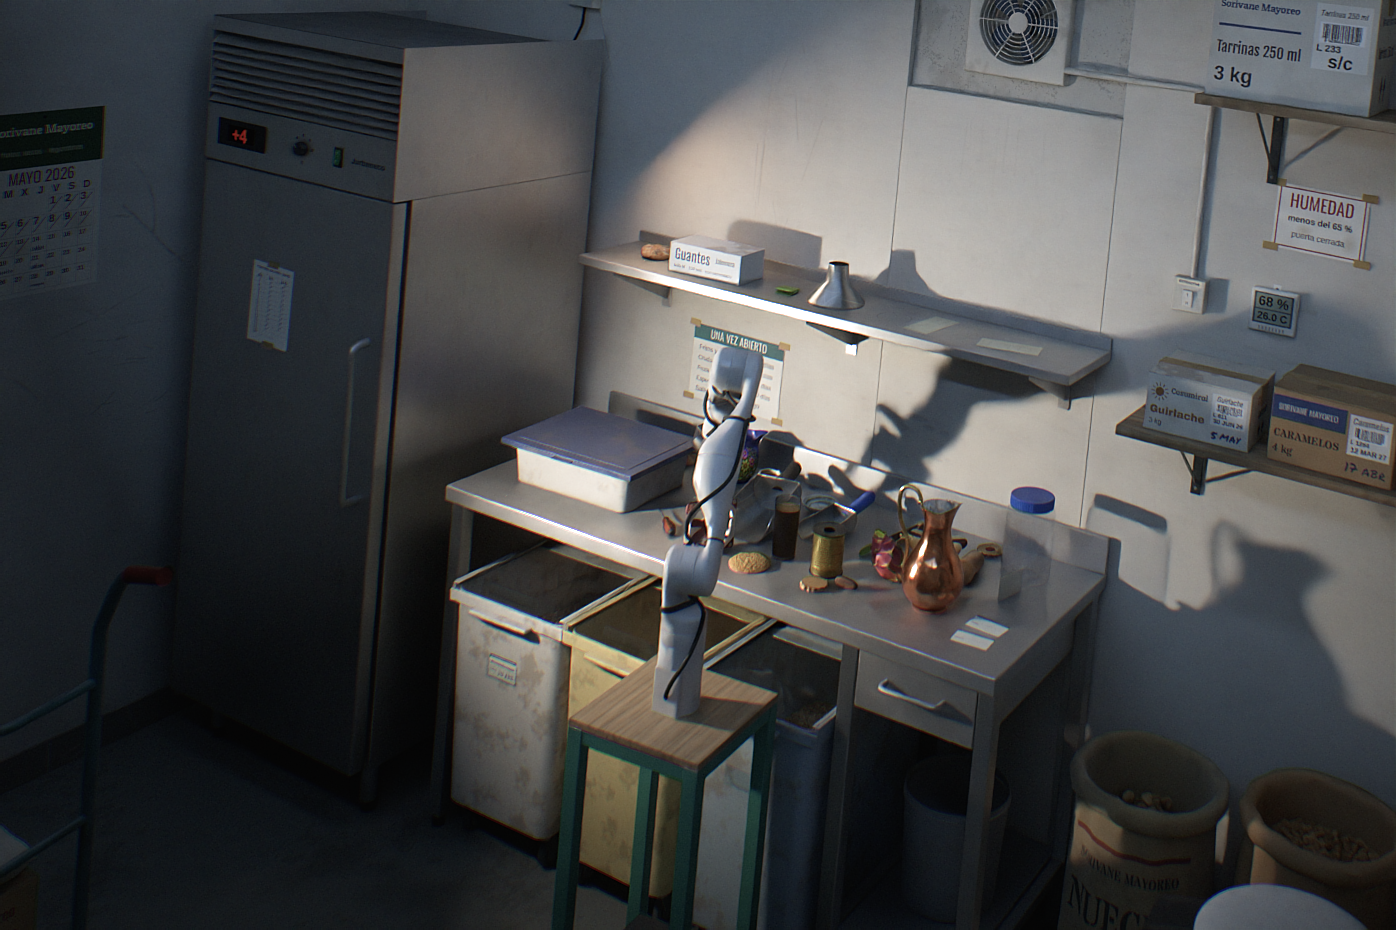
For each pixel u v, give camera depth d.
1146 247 3.545
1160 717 3.540
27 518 3.730
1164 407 3.273
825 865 3.253
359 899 3.498
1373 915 2.974
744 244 3.953
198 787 3.850
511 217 3.968
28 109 3.615
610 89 4.270
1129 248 3.564
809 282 3.938
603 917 3.518
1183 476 3.509
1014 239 3.701
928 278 3.810
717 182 4.104
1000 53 3.752
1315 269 3.365
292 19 3.942
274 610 3.809
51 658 3.828
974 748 3.087
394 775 3.981
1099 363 3.519
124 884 3.470
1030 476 3.687
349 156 3.669
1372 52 3.064
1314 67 3.116
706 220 4.122
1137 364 3.558
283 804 3.816
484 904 3.522
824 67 3.945
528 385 4.102
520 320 4.044
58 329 3.745
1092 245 3.607
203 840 3.649
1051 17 3.751
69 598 3.854
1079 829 3.231
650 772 3.203
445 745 3.764
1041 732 3.680
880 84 3.869
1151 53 3.535
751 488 3.762
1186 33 3.496
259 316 3.823
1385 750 3.304
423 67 3.638
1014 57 3.796
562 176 4.128
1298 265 3.382
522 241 4.016
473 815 3.767
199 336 3.929
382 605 3.719
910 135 3.830
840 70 3.923
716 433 3.133
